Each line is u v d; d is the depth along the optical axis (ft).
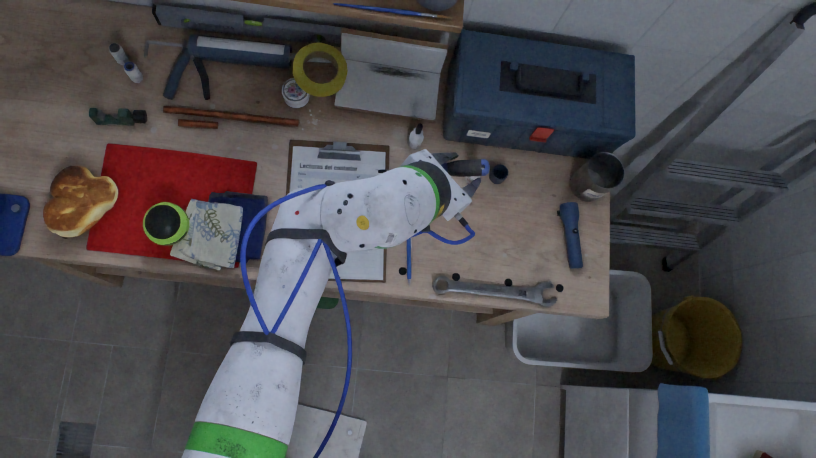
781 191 5.417
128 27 4.339
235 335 2.524
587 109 4.062
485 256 4.261
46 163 4.045
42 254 3.906
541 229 4.358
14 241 3.859
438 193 2.873
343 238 2.667
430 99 4.418
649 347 6.571
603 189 4.150
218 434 2.237
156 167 4.120
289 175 4.216
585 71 4.129
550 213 4.395
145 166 4.112
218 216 3.990
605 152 4.185
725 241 7.091
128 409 6.408
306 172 4.232
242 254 2.486
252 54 4.240
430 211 2.803
